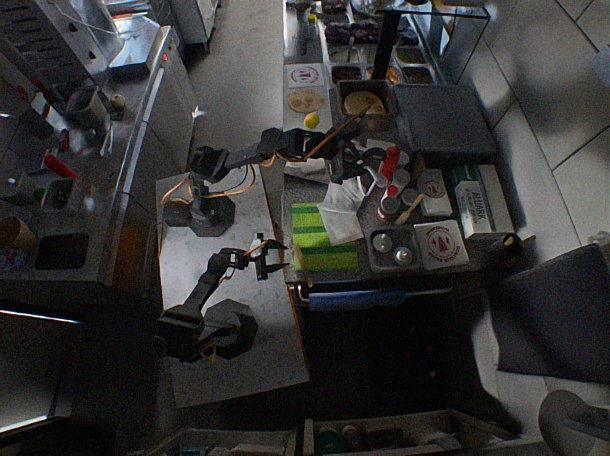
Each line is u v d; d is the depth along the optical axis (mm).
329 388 1659
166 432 1555
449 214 1053
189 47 2963
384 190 1112
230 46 2935
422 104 1157
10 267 1112
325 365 1715
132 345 1765
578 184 725
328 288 1226
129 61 1542
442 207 1040
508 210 1057
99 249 1143
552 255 834
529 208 938
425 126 1108
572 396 672
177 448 1519
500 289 999
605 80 385
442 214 1052
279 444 1359
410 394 1627
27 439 1292
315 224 1060
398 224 1051
